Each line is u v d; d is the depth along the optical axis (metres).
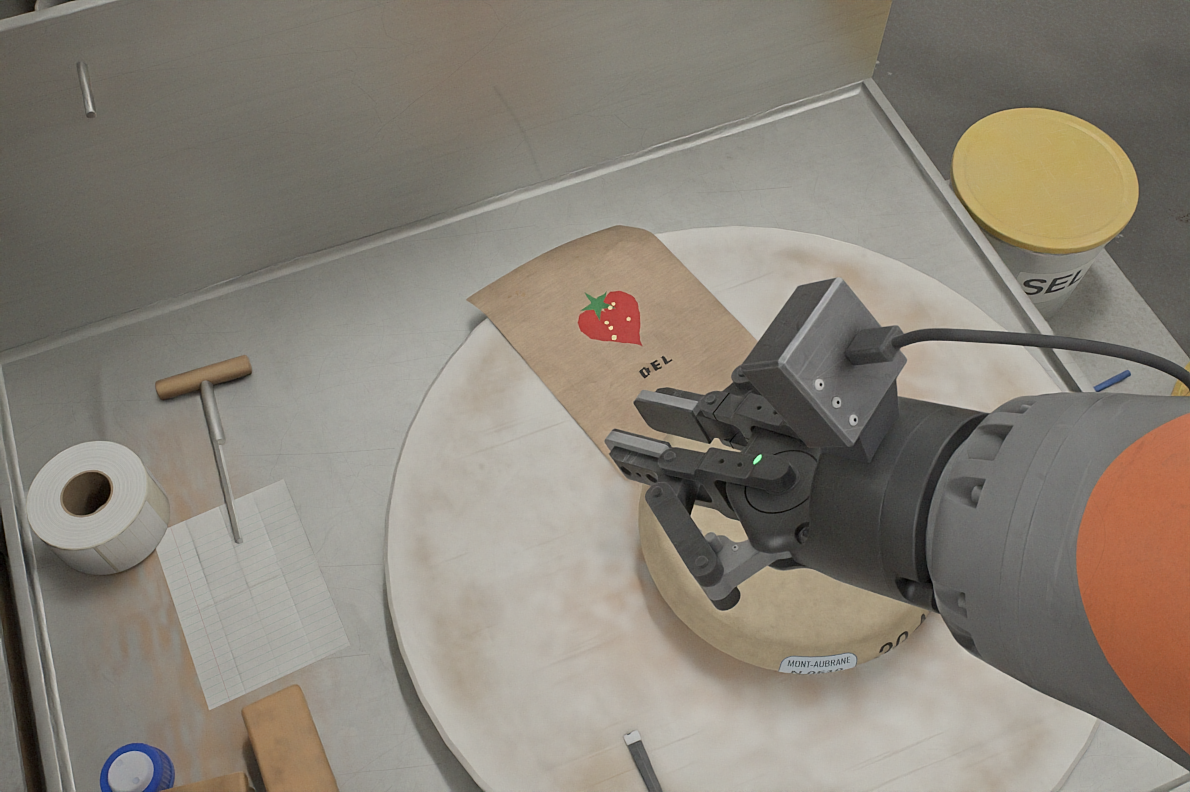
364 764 0.965
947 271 1.206
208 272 1.174
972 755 0.917
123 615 1.031
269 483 1.093
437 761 0.965
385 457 1.106
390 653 1.011
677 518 0.476
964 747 0.920
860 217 1.242
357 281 1.207
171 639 1.019
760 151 1.289
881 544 0.410
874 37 1.268
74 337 1.175
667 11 1.119
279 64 0.997
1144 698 0.332
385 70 1.047
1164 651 0.320
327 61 1.014
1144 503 0.332
